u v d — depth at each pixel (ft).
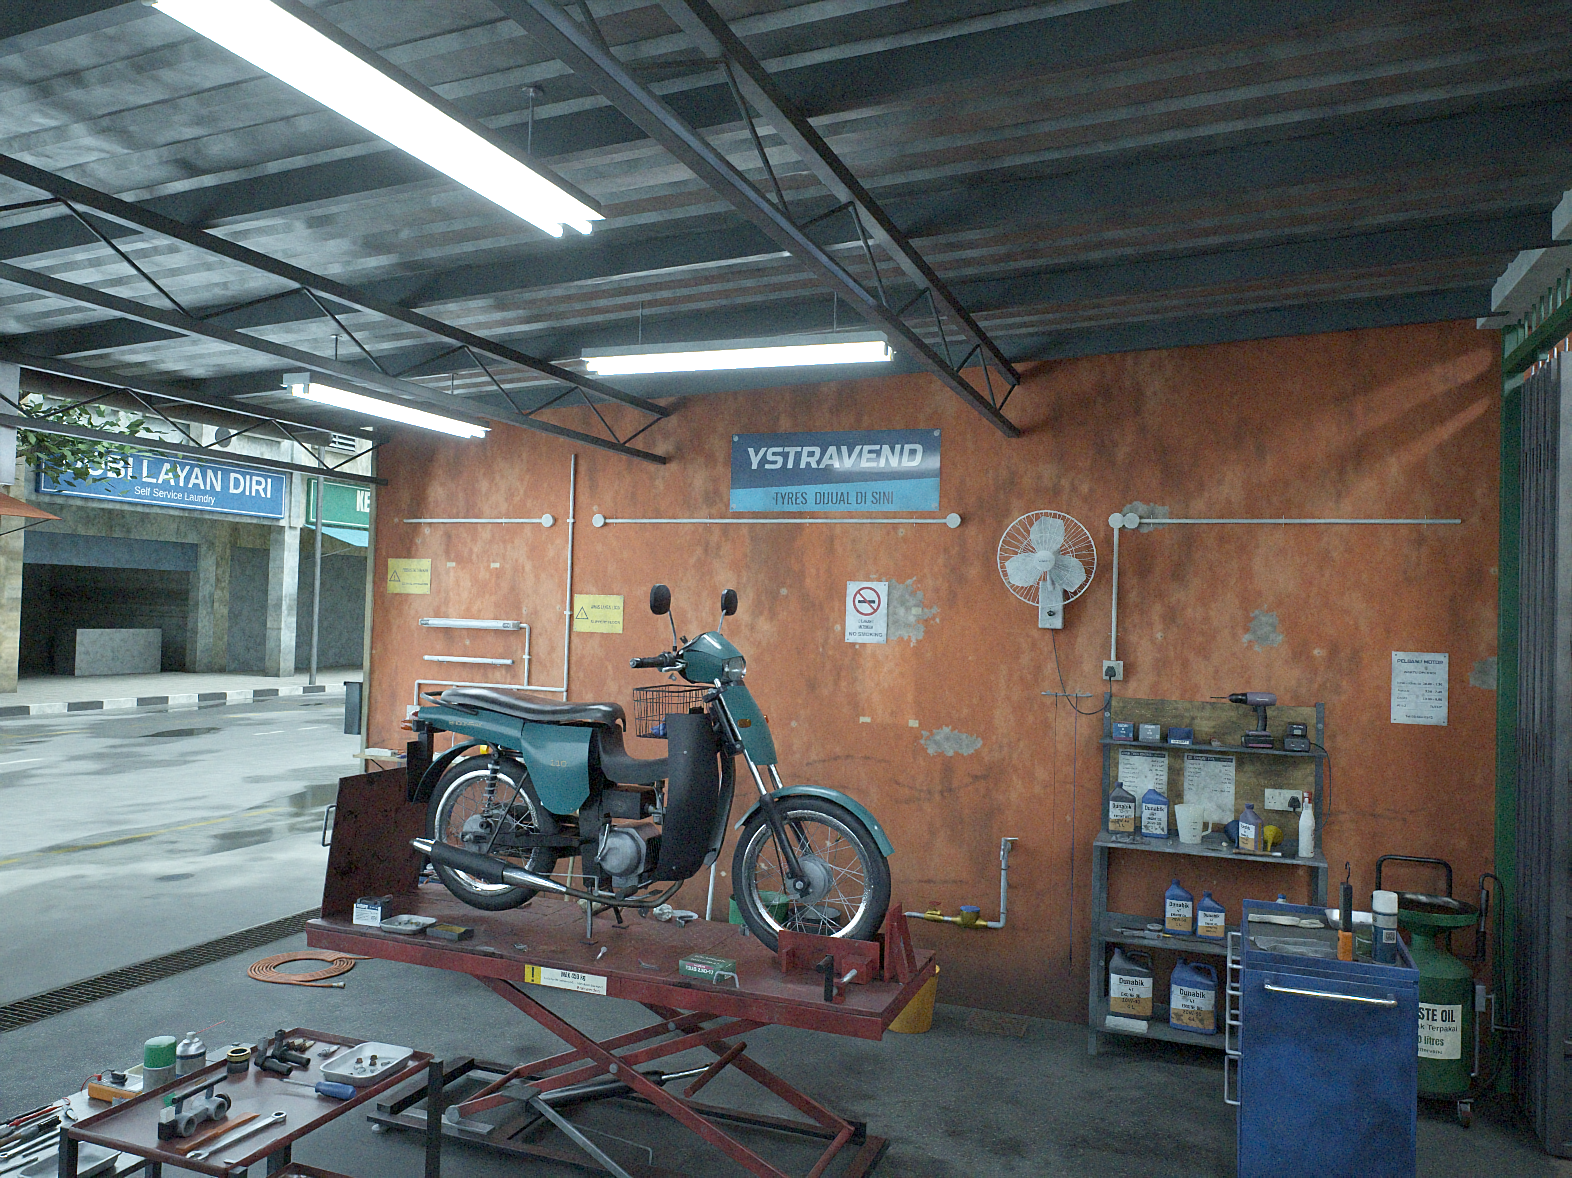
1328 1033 10.893
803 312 15.184
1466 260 13.825
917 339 12.184
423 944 12.950
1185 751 17.006
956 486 18.455
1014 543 18.101
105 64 8.722
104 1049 15.413
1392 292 15.181
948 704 18.383
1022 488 18.085
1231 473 17.015
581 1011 17.429
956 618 18.384
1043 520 17.042
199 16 6.269
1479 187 11.562
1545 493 14.211
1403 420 16.239
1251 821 15.879
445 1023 16.762
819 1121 13.186
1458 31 8.420
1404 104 9.605
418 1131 13.068
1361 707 16.306
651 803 13.389
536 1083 12.907
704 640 12.793
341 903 14.044
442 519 21.839
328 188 10.360
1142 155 10.565
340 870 13.945
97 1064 14.918
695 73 9.054
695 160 7.246
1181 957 16.453
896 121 9.826
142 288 13.965
